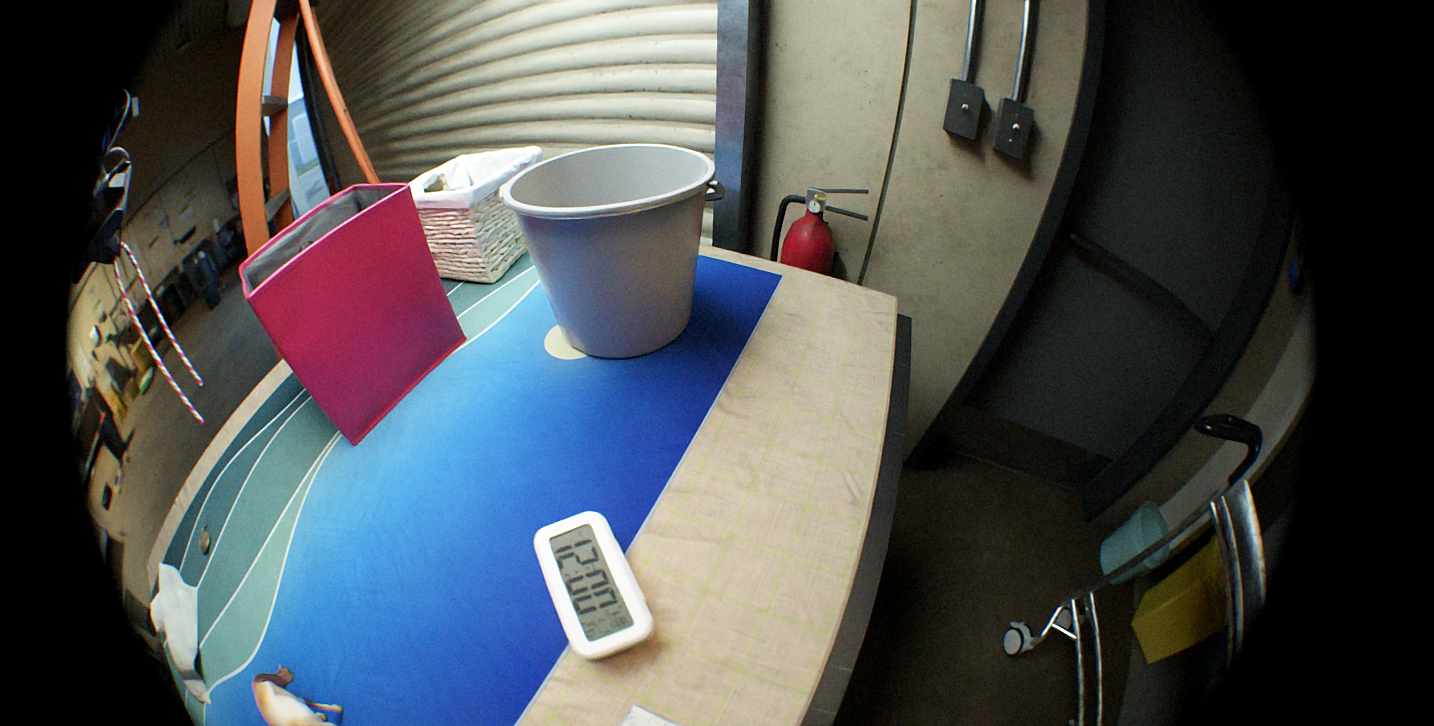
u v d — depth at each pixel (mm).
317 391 349
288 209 750
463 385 517
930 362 1023
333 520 332
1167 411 650
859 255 937
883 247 891
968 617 867
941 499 1213
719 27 627
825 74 685
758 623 304
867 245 909
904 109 656
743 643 290
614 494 406
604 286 451
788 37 660
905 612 930
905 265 890
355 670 203
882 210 837
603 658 276
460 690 227
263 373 1629
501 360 556
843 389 516
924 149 691
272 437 404
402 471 404
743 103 728
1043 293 821
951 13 458
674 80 784
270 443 395
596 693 250
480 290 698
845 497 399
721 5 590
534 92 946
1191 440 523
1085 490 1069
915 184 752
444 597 298
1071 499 1094
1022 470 1213
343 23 948
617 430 469
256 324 2073
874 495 401
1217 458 406
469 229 621
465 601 300
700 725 230
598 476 422
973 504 1178
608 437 461
